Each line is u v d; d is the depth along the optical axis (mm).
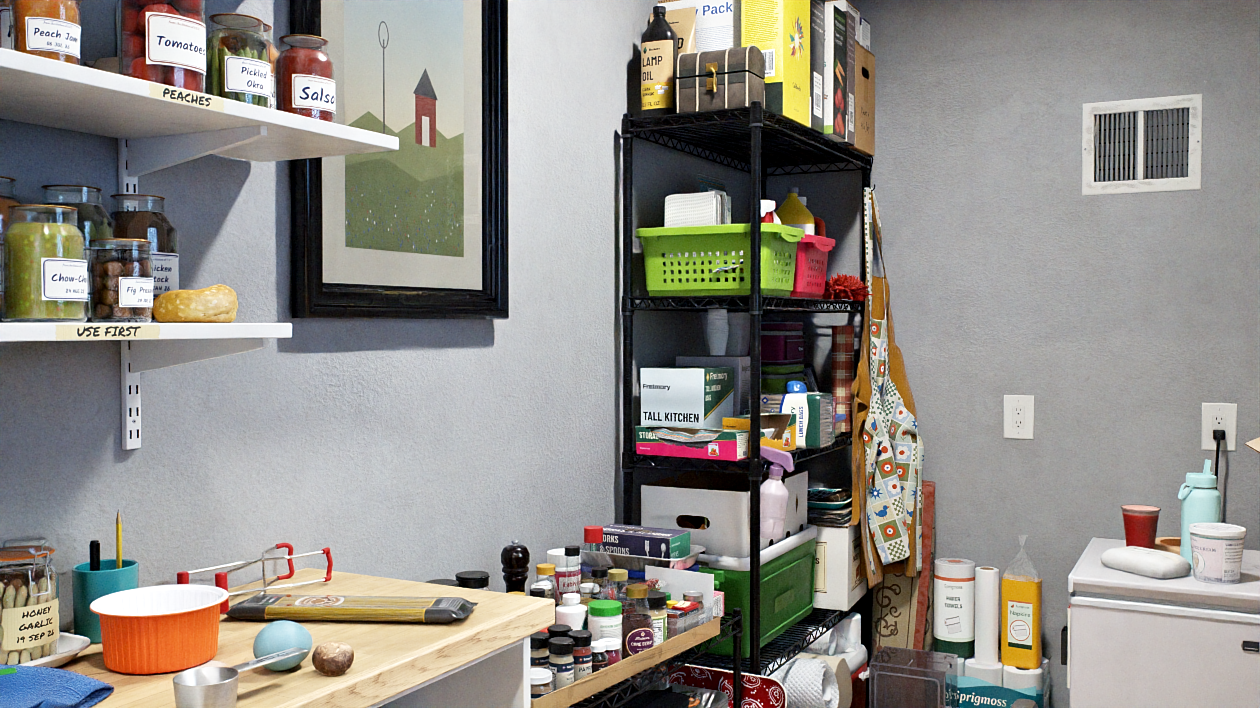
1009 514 3501
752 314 2747
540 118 2618
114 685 1324
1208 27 3217
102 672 1374
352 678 1347
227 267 1804
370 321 2107
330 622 1604
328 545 2015
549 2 2647
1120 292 3340
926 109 3587
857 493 3397
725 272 2859
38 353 1518
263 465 1876
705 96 2797
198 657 1389
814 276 3130
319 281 1944
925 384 3610
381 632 1551
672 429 2914
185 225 1730
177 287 1576
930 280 3594
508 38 2498
